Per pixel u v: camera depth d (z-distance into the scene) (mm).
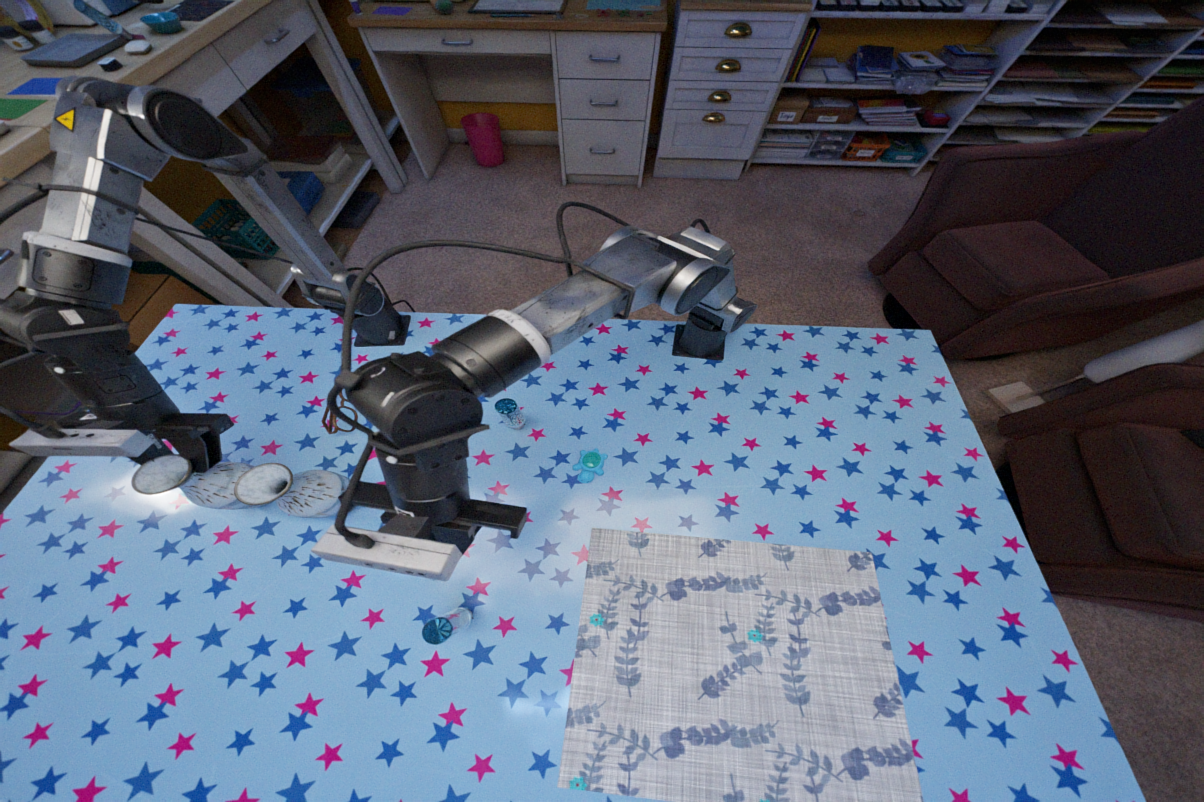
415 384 223
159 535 551
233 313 760
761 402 651
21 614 503
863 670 465
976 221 1349
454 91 2093
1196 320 1631
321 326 742
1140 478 889
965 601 501
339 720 446
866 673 463
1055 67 1732
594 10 1510
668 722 442
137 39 1009
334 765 427
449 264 1838
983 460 597
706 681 461
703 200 2070
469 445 616
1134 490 887
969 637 482
